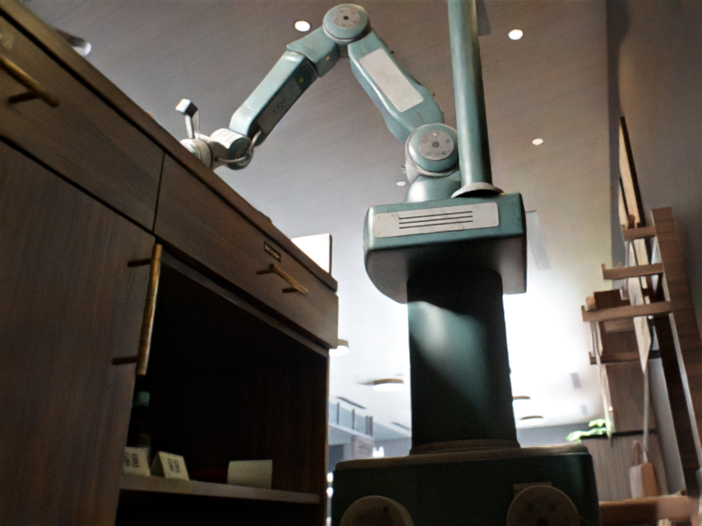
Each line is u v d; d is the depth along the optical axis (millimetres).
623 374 4661
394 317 8524
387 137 4712
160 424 1585
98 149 863
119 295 862
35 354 718
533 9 3638
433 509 936
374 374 11368
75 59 838
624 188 3883
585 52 3990
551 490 855
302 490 1449
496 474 946
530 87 4274
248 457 1505
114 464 809
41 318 733
